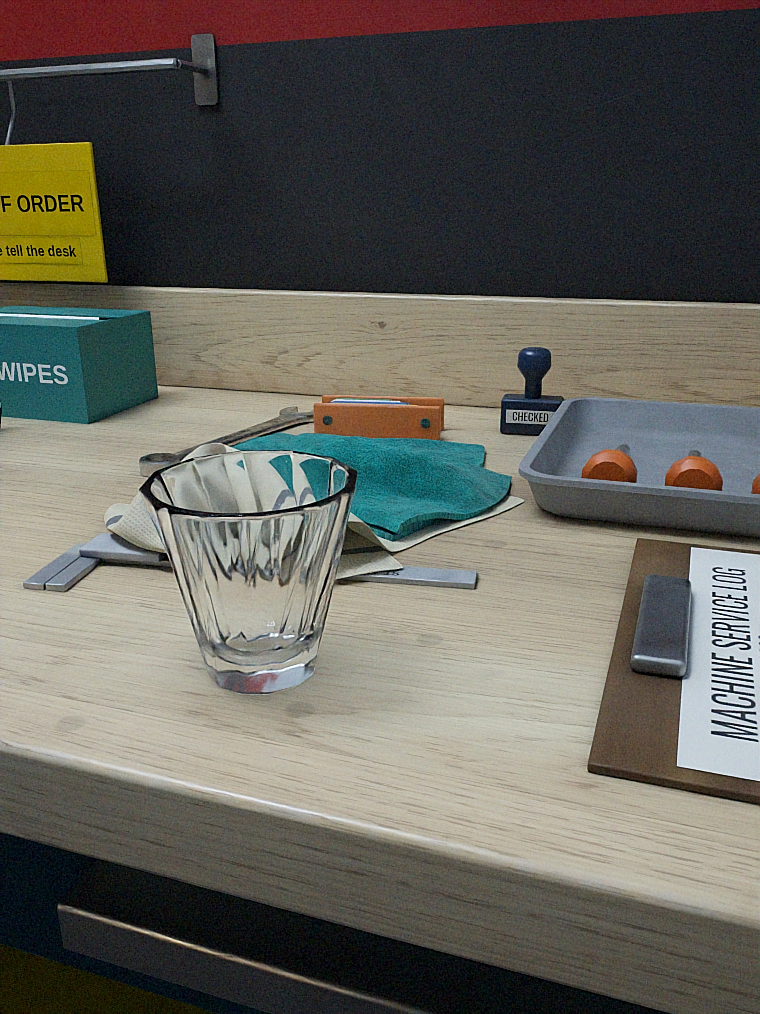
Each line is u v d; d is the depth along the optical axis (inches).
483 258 31.85
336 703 14.01
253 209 34.15
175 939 14.76
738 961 10.05
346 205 32.88
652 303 29.58
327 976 14.00
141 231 36.05
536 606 17.17
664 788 11.94
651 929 10.30
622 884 10.33
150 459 25.70
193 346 35.88
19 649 15.78
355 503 21.25
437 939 11.45
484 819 11.40
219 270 35.46
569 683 14.49
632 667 14.47
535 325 31.05
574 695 14.15
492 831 11.18
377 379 33.69
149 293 35.76
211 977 14.71
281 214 33.84
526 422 28.75
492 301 31.28
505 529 21.04
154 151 34.73
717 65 27.54
